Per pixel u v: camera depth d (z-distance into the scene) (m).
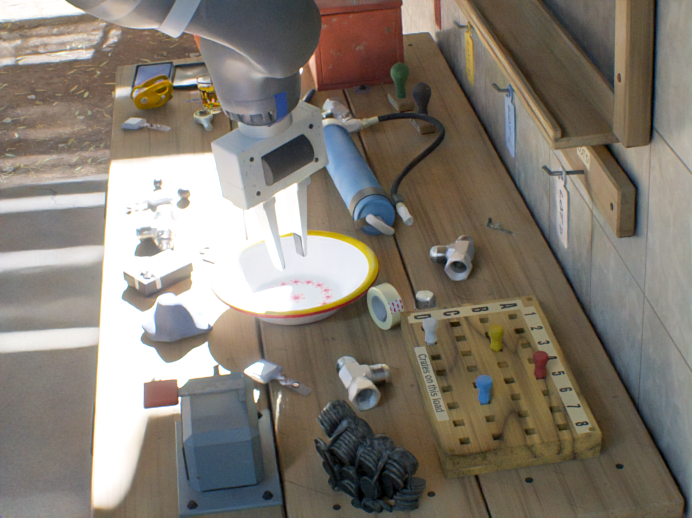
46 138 4.513
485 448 1.415
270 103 1.552
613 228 1.459
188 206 2.034
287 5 1.455
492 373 1.536
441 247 1.814
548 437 1.424
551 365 1.541
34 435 3.020
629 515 1.364
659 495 1.374
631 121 1.342
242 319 1.738
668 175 1.324
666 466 1.420
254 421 1.411
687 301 1.311
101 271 3.670
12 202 4.092
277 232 1.684
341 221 1.957
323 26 2.339
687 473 1.368
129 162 2.190
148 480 1.457
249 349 1.675
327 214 1.979
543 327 1.612
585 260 1.688
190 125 2.305
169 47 5.209
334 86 2.394
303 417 1.542
